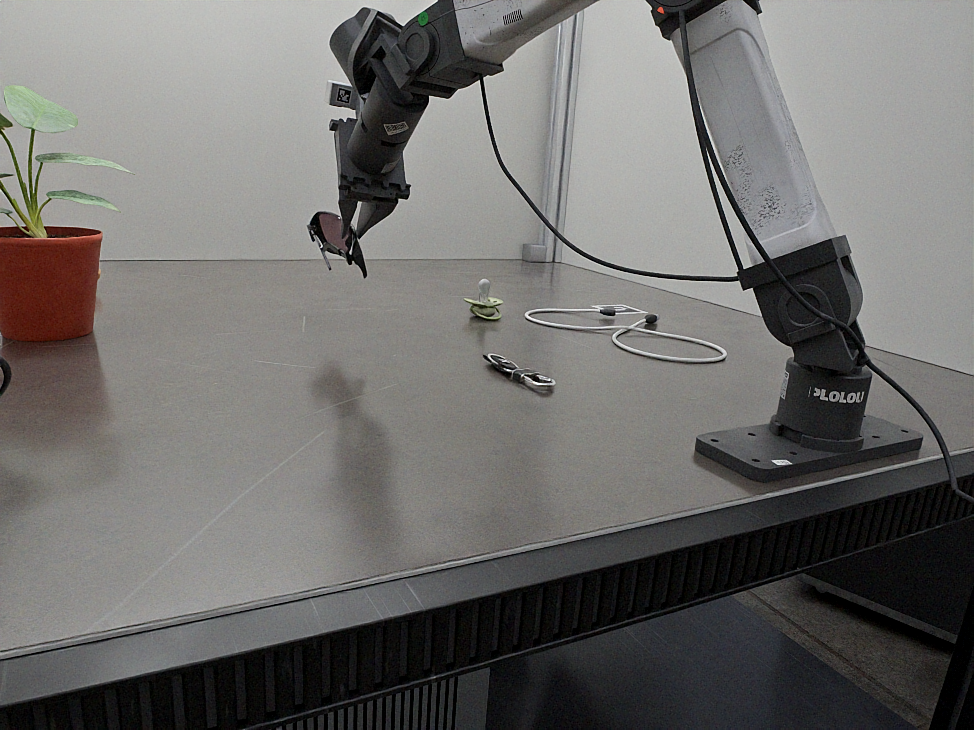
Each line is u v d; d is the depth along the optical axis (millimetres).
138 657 291
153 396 585
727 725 913
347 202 798
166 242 1259
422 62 662
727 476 507
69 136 1147
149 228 1240
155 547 366
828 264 511
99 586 330
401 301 1044
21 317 702
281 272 1221
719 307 1182
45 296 701
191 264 1242
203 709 299
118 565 348
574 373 737
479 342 837
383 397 623
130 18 1141
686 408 651
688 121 1232
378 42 704
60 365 646
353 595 344
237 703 309
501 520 422
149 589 331
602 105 1436
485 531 408
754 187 538
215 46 1210
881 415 670
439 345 811
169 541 373
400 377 683
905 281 915
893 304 931
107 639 300
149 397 582
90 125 1157
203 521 396
